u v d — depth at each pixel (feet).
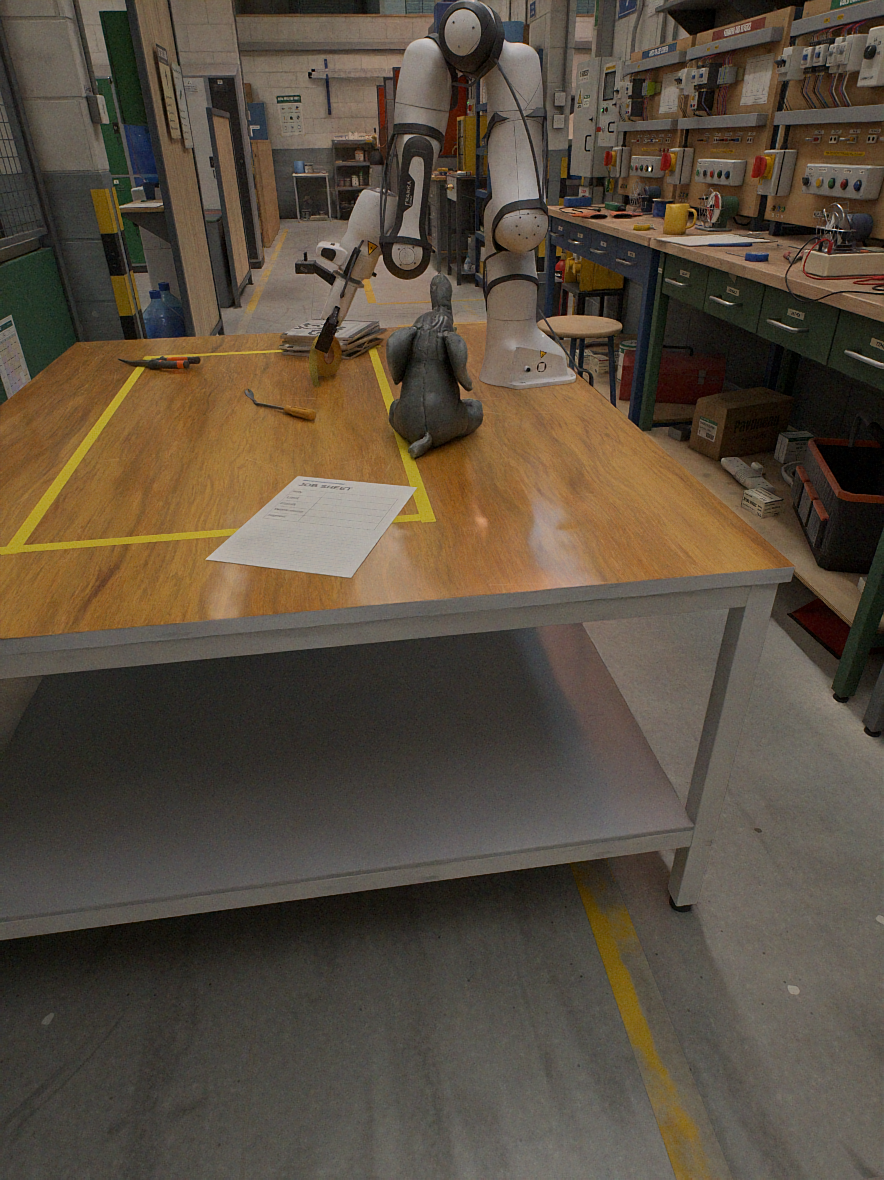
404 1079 3.633
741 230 8.999
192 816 4.099
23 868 3.821
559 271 17.589
